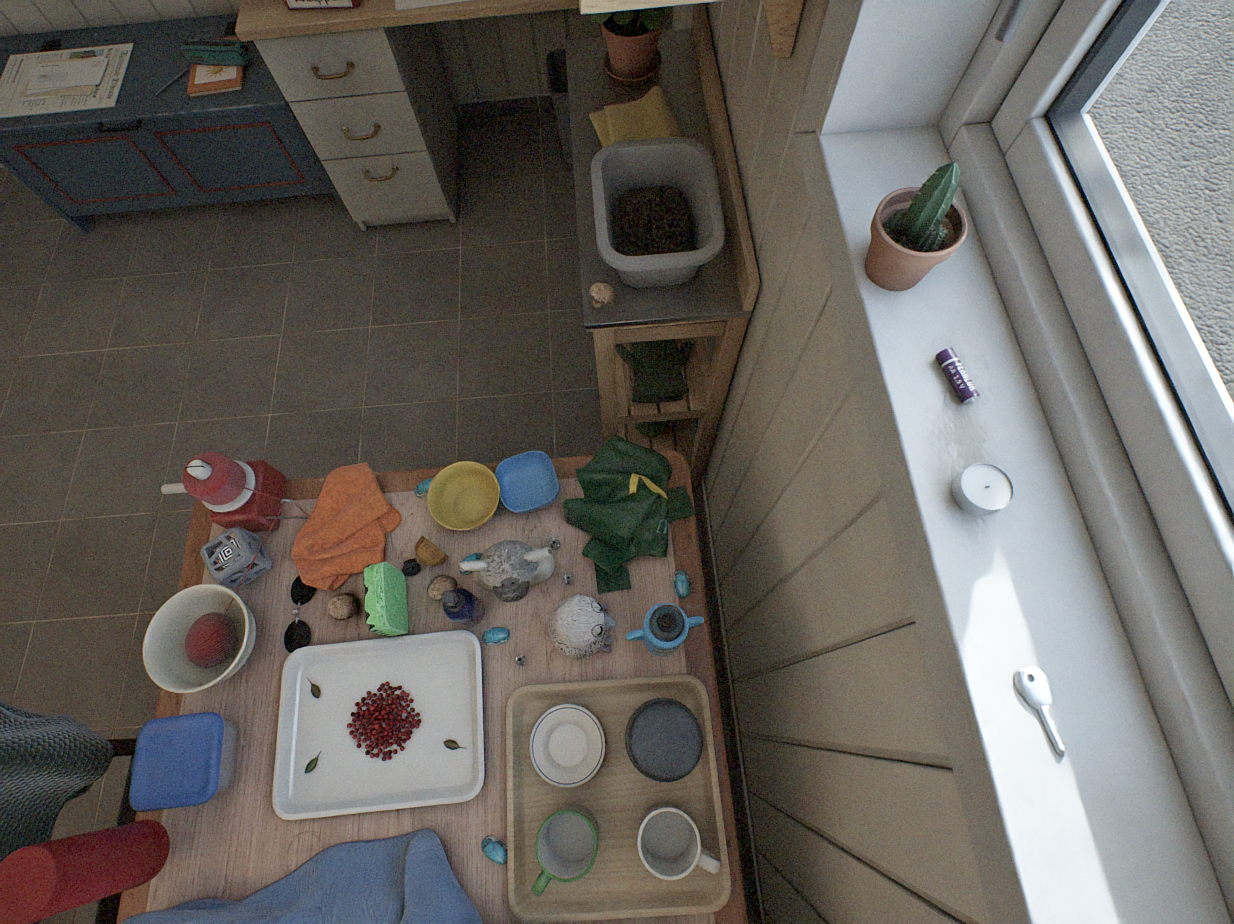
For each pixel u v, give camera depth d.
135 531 1.877
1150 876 0.398
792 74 0.760
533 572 0.928
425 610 1.022
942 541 0.484
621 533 0.998
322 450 1.944
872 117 0.630
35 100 1.921
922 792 0.566
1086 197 0.503
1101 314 0.481
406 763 0.937
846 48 0.565
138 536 1.870
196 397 2.040
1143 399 0.450
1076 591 0.465
